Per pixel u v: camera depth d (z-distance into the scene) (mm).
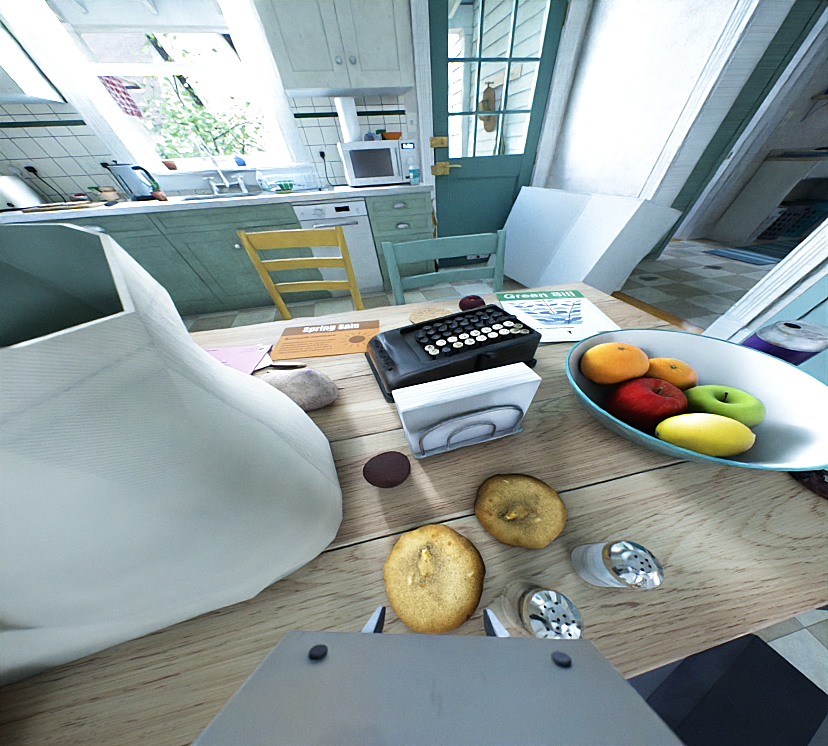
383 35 1418
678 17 1326
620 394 333
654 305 2022
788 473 303
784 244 3002
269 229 1798
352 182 1819
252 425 139
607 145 1832
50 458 77
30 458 74
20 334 196
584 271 1720
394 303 2246
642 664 197
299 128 1812
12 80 1279
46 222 1528
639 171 1693
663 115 1495
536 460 330
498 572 244
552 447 343
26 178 1720
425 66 1709
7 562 82
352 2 1319
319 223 1833
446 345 437
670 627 211
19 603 97
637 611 219
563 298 670
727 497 286
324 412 408
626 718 72
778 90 2323
